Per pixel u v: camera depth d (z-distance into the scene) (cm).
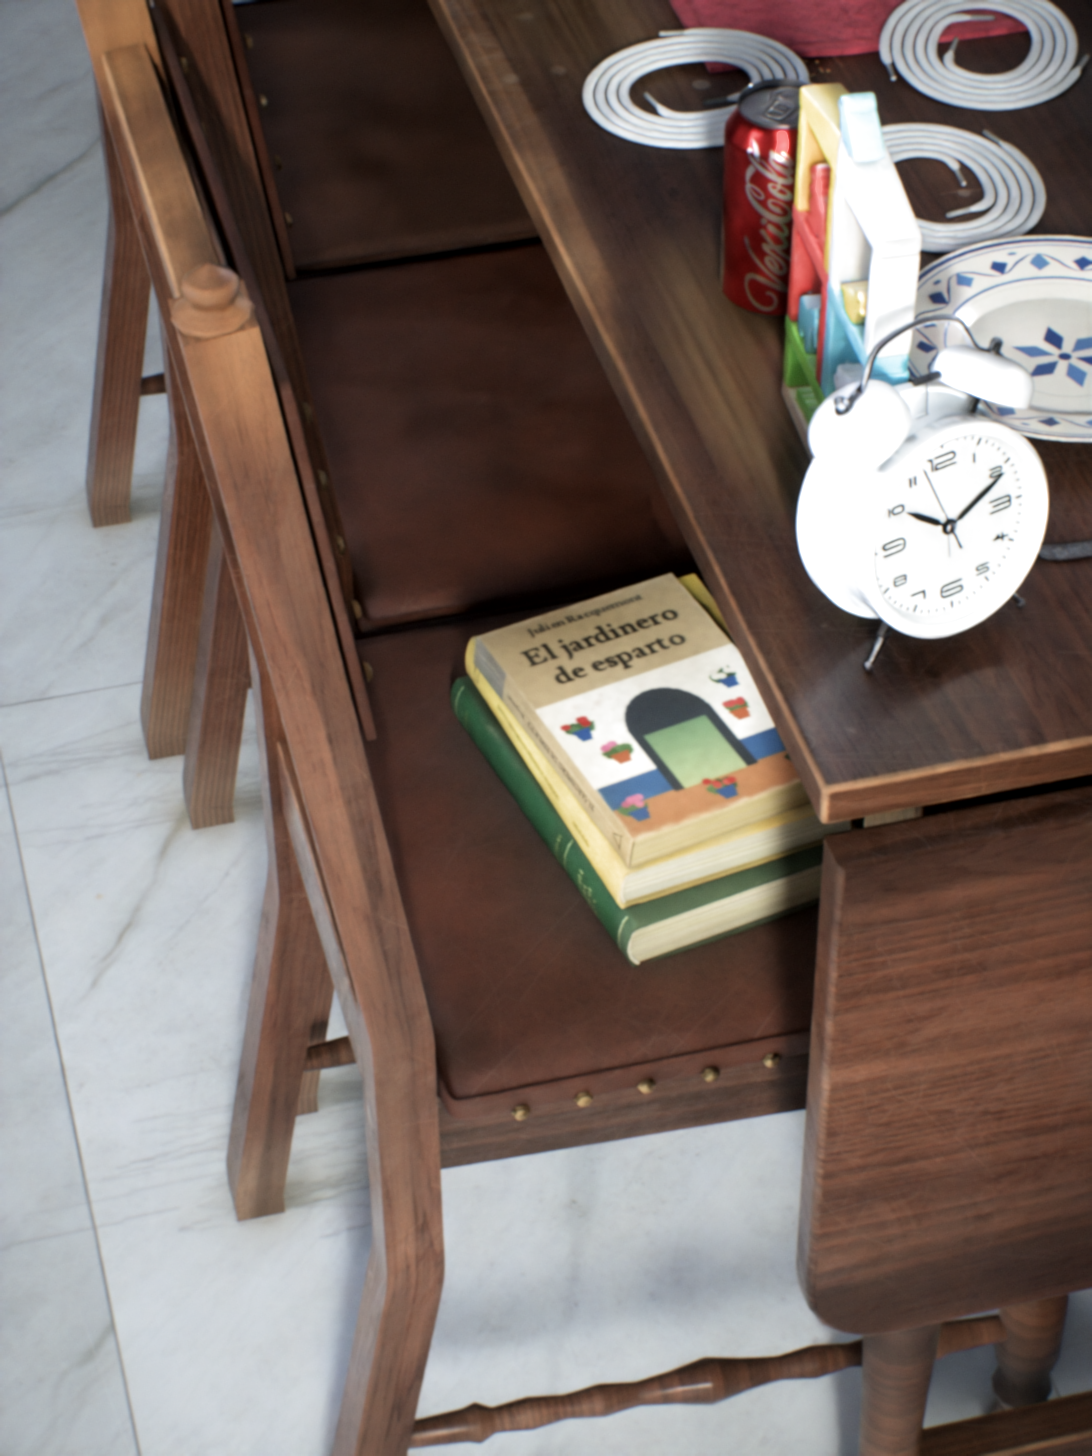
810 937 178.6
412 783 187.5
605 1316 216.9
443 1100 171.2
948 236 178.4
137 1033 237.1
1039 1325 197.2
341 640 150.2
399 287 227.5
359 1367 188.5
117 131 165.5
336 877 159.4
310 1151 228.2
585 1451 208.6
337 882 159.6
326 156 239.8
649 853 173.5
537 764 181.7
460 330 222.7
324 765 154.3
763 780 175.8
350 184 237.2
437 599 201.6
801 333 162.3
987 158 184.7
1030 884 148.4
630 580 203.4
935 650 151.8
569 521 206.7
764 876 176.9
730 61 192.3
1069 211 180.8
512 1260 220.6
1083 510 159.9
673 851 174.3
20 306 309.8
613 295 174.7
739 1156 227.6
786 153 165.2
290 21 256.3
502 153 189.2
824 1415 210.6
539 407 215.9
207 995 239.9
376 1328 184.1
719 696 181.1
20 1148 228.7
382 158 240.4
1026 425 162.4
